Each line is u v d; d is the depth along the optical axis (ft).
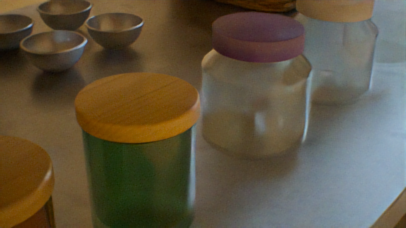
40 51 2.040
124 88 1.185
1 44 2.071
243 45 1.394
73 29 2.316
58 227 1.248
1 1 5.157
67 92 1.847
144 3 2.713
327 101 1.781
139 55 2.137
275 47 1.393
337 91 1.772
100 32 2.082
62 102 1.783
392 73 2.042
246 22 1.501
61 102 1.783
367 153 1.553
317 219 1.295
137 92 1.169
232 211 1.316
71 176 1.425
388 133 1.653
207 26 2.440
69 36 2.061
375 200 1.362
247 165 1.489
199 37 2.319
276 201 1.353
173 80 1.225
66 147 1.547
